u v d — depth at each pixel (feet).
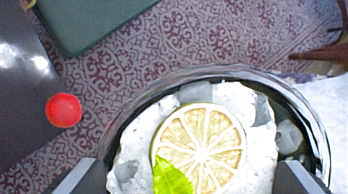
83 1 2.145
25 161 3.292
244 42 4.595
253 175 0.308
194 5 4.131
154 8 3.867
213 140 0.288
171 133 0.280
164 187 0.251
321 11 5.582
